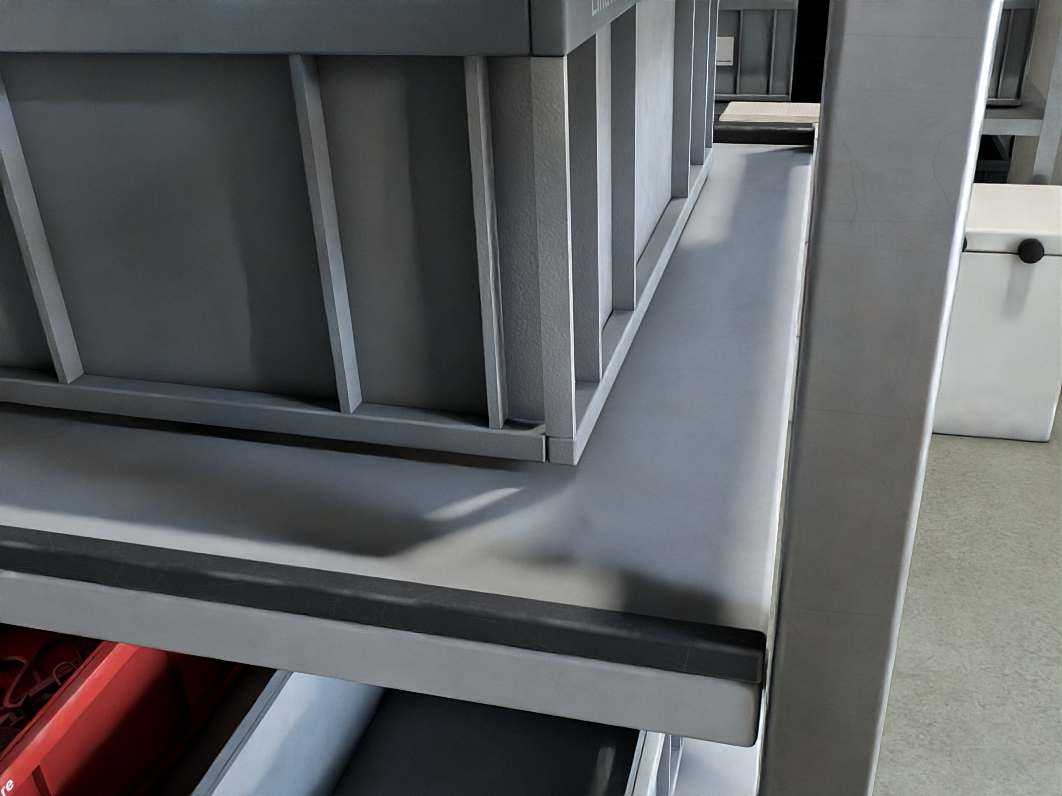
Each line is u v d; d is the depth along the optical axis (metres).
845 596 0.252
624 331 0.434
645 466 0.376
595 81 0.339
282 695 0.774
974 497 1.849
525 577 0.321
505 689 0.300
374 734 0.939
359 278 0.362
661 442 0.390
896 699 1.424
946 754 1.335
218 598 0.314
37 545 0.326
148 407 0.403
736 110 2.058
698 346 0.464
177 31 0.325
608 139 0.414
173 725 0.934
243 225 0.365
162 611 0.323
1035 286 1.867
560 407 0.352
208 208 0.365
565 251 0.324
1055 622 1.549
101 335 0.407
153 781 0.891
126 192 0.372
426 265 0.352
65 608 0.335
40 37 0.339
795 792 0.287
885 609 0.251
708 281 0.532
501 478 0.372
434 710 0.962
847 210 0.208
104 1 0.327
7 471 0.391
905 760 1.329
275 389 0.396
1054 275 1.849
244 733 0.735
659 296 0.517
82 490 0.376
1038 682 1.442
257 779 0.748
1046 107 2.027
